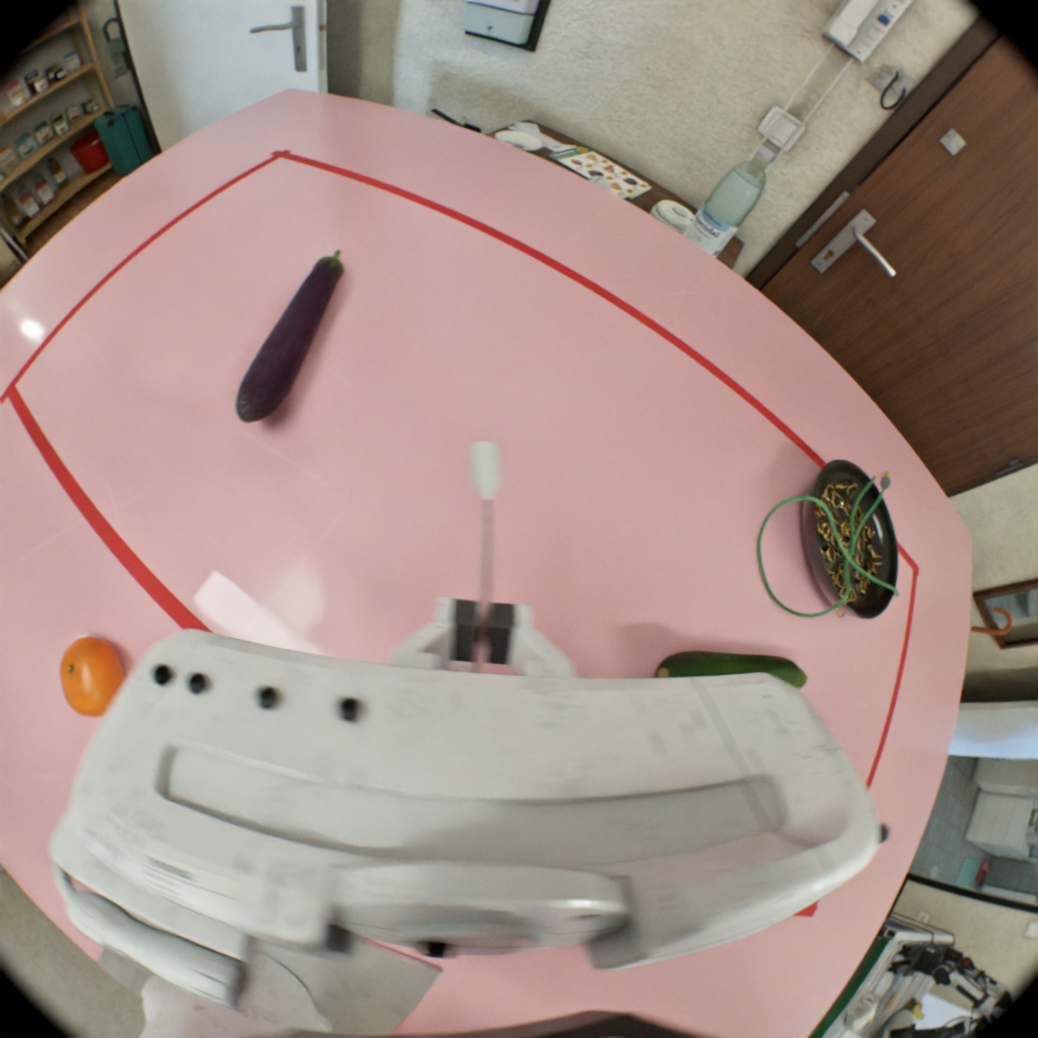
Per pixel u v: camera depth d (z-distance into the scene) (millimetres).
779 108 463
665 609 373
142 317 322
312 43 493
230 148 421
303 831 59
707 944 53
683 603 379
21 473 243
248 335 348
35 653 212
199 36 394
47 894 126
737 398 471
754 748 87
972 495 823
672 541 393
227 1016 109
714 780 79
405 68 711
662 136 667
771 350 523
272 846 52
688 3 349
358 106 510
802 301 810
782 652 392
